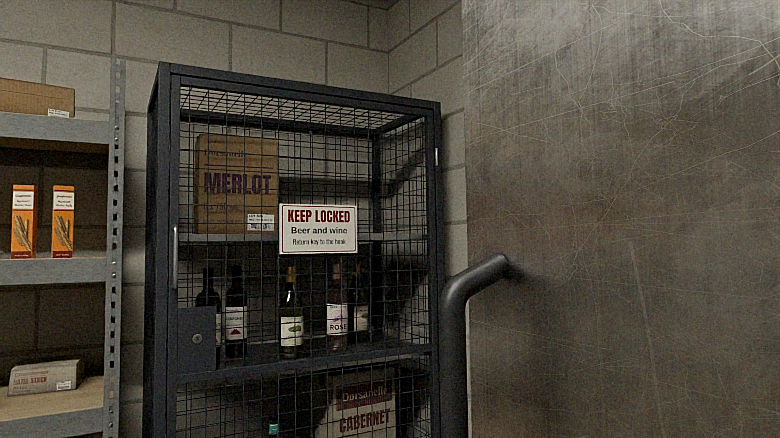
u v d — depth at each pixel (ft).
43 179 5.526
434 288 5.824
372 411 5.930
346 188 7.115
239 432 6.314
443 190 6.329
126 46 5.993
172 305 4.514
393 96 5.723
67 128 4.322
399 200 7.284
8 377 5.269
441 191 5.948
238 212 5.415
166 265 4.506
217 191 5.341
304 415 6.716
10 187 5.381
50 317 5.473
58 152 5.546
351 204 7.234
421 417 6.672
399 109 5.757
